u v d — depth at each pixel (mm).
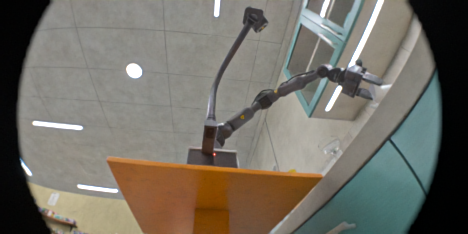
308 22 1167
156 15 2105
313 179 437
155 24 2173
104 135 3394
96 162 3962
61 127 3235
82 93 2765
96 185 4643
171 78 2664
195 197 478
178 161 3957
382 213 294
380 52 842
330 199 460
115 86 2713
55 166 4099
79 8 1964
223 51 2428
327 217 453
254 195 478
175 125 3269
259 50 2431
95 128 3270
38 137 3413
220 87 2785
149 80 2673
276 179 429
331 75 625
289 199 503
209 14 2127
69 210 3078
